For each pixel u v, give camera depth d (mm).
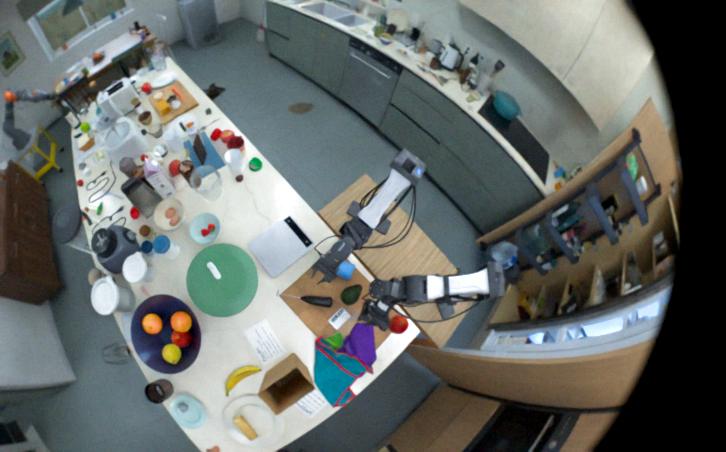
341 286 855
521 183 1200
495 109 1374
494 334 1218
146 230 894
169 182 980
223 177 1087
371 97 2113
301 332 784
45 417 880
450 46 1413
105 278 714
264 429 601
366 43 1753
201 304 702
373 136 2382
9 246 1051
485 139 1336
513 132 1266
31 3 1203
